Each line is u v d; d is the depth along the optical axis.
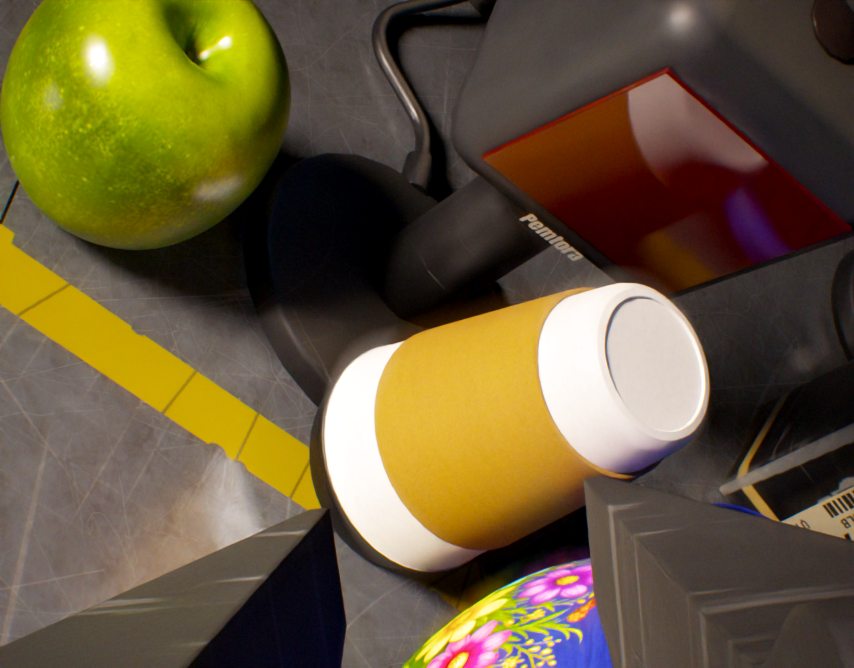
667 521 0.128
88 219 0.486
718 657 0.102
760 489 0.655
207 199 0.486
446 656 0.454
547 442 0.468
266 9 0.609
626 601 0.133
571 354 0.462
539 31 0.487
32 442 0.474
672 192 0.483
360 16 0.641
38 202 0.492
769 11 0.450
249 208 0.564
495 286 0.628
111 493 0.484
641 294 0.474
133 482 0.490
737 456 0.677
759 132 0.454
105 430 0.491
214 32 0.490
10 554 0.455
